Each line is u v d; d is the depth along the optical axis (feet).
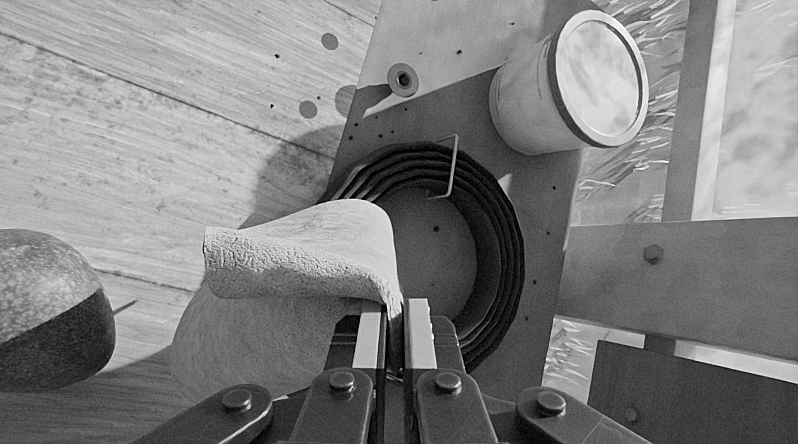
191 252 0.978
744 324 1.108
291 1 1.118
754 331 1.086
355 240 0.657
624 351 1.367
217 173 1.013
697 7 1.608
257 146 1.058
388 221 0.884
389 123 1.231
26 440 0.830
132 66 0.946
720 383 1.120
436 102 1.307
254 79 1.064
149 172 0.949
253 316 0.609
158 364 0.934
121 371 0.903
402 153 1.132
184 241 0.972
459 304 1.301
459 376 0.289
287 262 0.392
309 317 0.508
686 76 1.560
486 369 1.332
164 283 0.949
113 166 0.919
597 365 1.432
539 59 1.191
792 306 1.038
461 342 1.180
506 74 1.335
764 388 1.041
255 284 0.390
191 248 0.978
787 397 1.002
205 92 1.011
